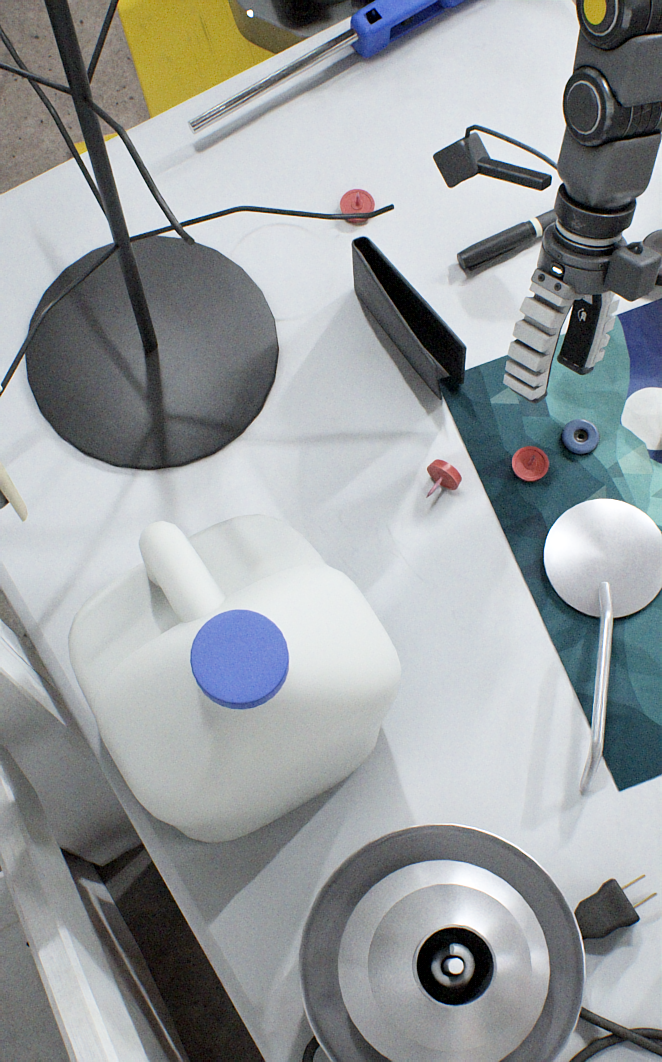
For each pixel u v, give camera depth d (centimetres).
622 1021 96.9
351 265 110.2
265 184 111.8
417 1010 82.3
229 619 73.3
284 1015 96.9
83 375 107.0
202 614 79.1
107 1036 72.4
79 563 104.4
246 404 106.8
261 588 79.3
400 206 111.4
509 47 114.8
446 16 115.4
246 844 99.7
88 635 88.0
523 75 114.2
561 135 112.9
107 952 141.4
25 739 97.7
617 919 96.2
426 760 101.1
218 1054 166.7
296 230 110.9
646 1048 95.5
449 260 110.3
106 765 101.1
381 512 105.4
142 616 87.8
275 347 108.0
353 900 92.8
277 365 108.2
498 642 103.2
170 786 77.7
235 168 112.1
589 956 98.0
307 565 82.1
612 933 98.3
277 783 82.3
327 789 99.6
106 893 168.3
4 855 83.6
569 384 107.8
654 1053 96.5
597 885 99.1
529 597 104.0
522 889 92.7
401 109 113.4
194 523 105.2
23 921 79.6
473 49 114.7
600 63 86.1
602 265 92.9
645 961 97.9
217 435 106.2
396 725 101.7
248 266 110.1
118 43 198.5
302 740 78.1
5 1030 148.9
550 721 101.8
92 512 105.3
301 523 105.2
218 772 77.0
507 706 102.0
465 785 100.7
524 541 104.9
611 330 108.9
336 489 105.9
